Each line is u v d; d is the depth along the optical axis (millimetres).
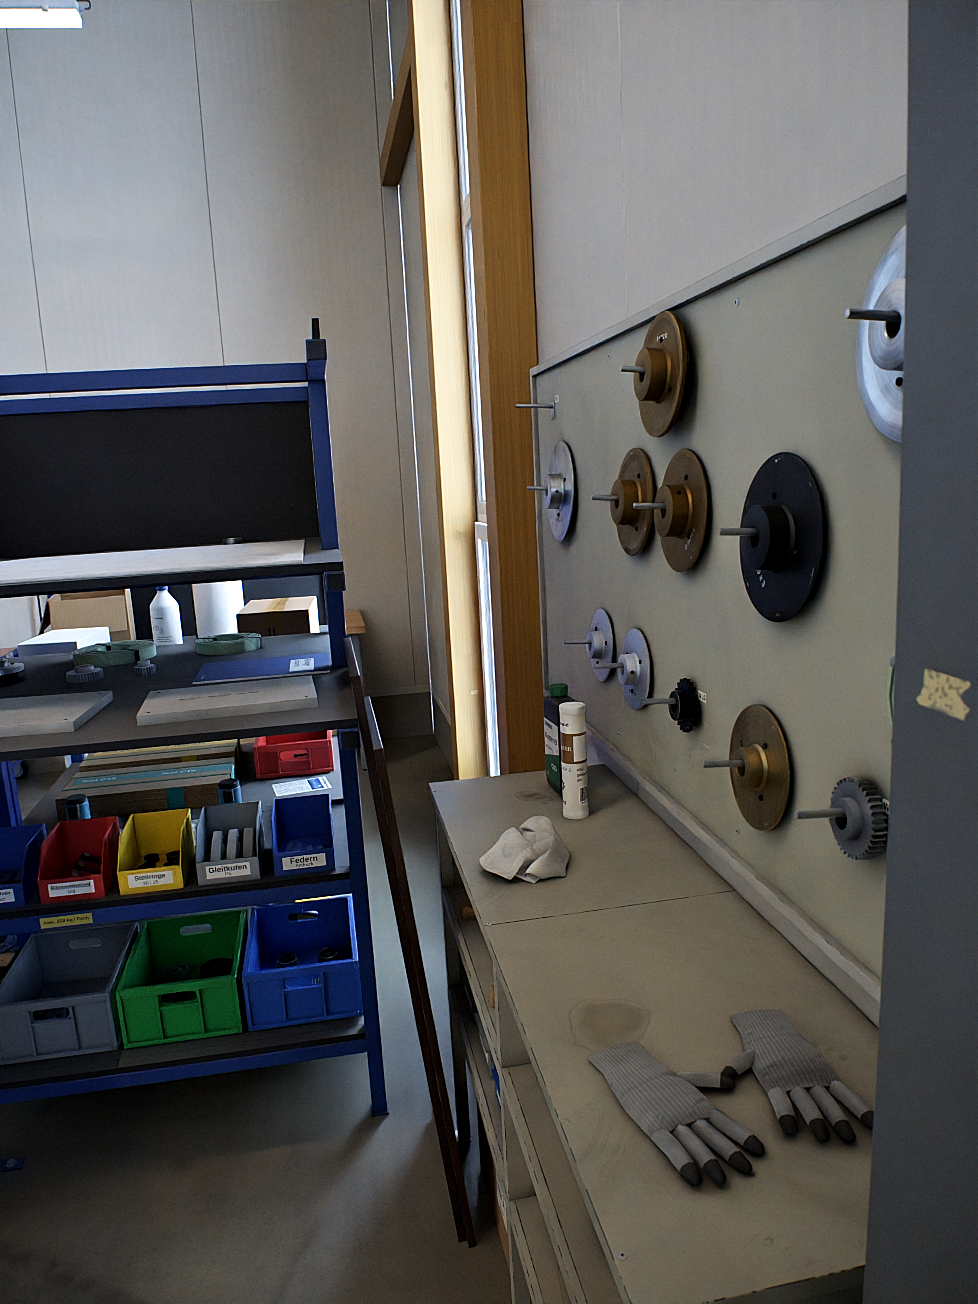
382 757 1738
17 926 2158
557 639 2440
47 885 2176
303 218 5324
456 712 3830
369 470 5659
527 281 2478
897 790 562
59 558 2229
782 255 1125
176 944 2706
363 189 5354
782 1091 1009
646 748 1814
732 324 1292
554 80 2142
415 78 3383
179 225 5210
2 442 2441
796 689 1206
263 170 5237
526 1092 1432
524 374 2523
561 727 1862
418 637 5908
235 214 5253
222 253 5279
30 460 2462
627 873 1618
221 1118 2437
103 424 2479
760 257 1171
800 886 1239
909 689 541
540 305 2453
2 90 4916
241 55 5103
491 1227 2033
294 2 5101
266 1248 2003
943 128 467
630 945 1372
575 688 2303
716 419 1372
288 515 2614
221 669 2206
